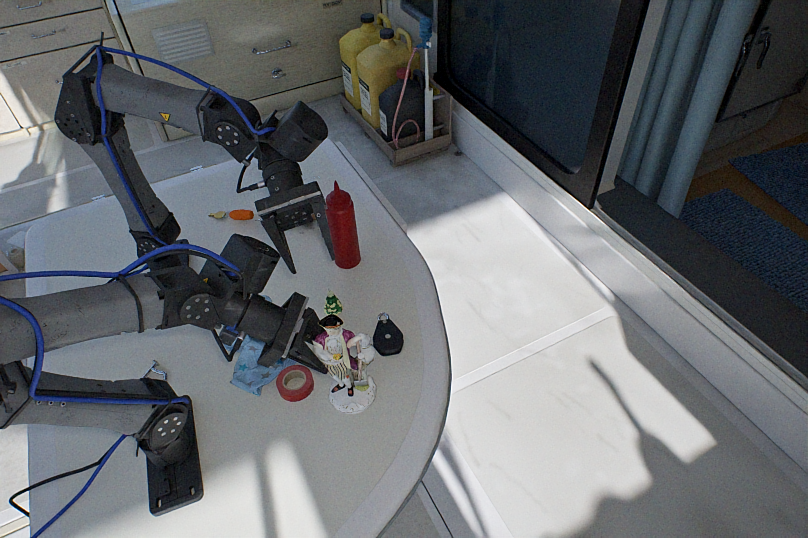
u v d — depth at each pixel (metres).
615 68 1.634
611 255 1.932
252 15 2.637
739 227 2.207
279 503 0.795
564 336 1.873
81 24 2.705
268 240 1.200
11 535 1.037
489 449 1.594
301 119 0.795
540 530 1.431
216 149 2.774
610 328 1.888
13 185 2.618
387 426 0.876
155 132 2.916
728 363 1.622
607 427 1.629
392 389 0.924
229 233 1.222
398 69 2.458
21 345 0.555
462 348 1.851
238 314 0.751
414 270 1.120
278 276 1.121
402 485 0.808
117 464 0.846
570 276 2.067
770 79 2.271
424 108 2.563
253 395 0.925
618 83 1.645
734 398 1.649
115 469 0.841
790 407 1.478
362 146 2.744
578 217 2.040
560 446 1.593
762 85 2.272
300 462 0.838
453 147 2.711
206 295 0.684
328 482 0.815
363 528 0.767
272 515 0.784
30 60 2.700
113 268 1.156
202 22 2.550
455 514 1.470
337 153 1.432
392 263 1.136
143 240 1.009
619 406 1.677
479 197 2.423
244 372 0.955
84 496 0.812
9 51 2.637
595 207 2.000
